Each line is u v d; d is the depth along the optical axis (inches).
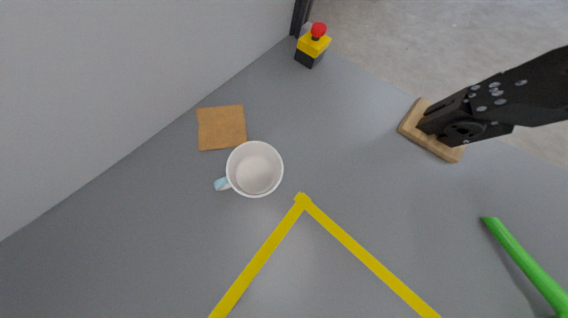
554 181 11.54
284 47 16.32
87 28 6.12
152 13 7.22
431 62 59.98
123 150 10.78
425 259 9.39
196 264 8.90
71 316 8.02
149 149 11.49
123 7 6.45
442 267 9.28
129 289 8.41
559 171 11.83
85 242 9.17
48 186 8.83
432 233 9.95
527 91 7.91
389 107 13.70
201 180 10.74
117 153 10.59
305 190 10.71
